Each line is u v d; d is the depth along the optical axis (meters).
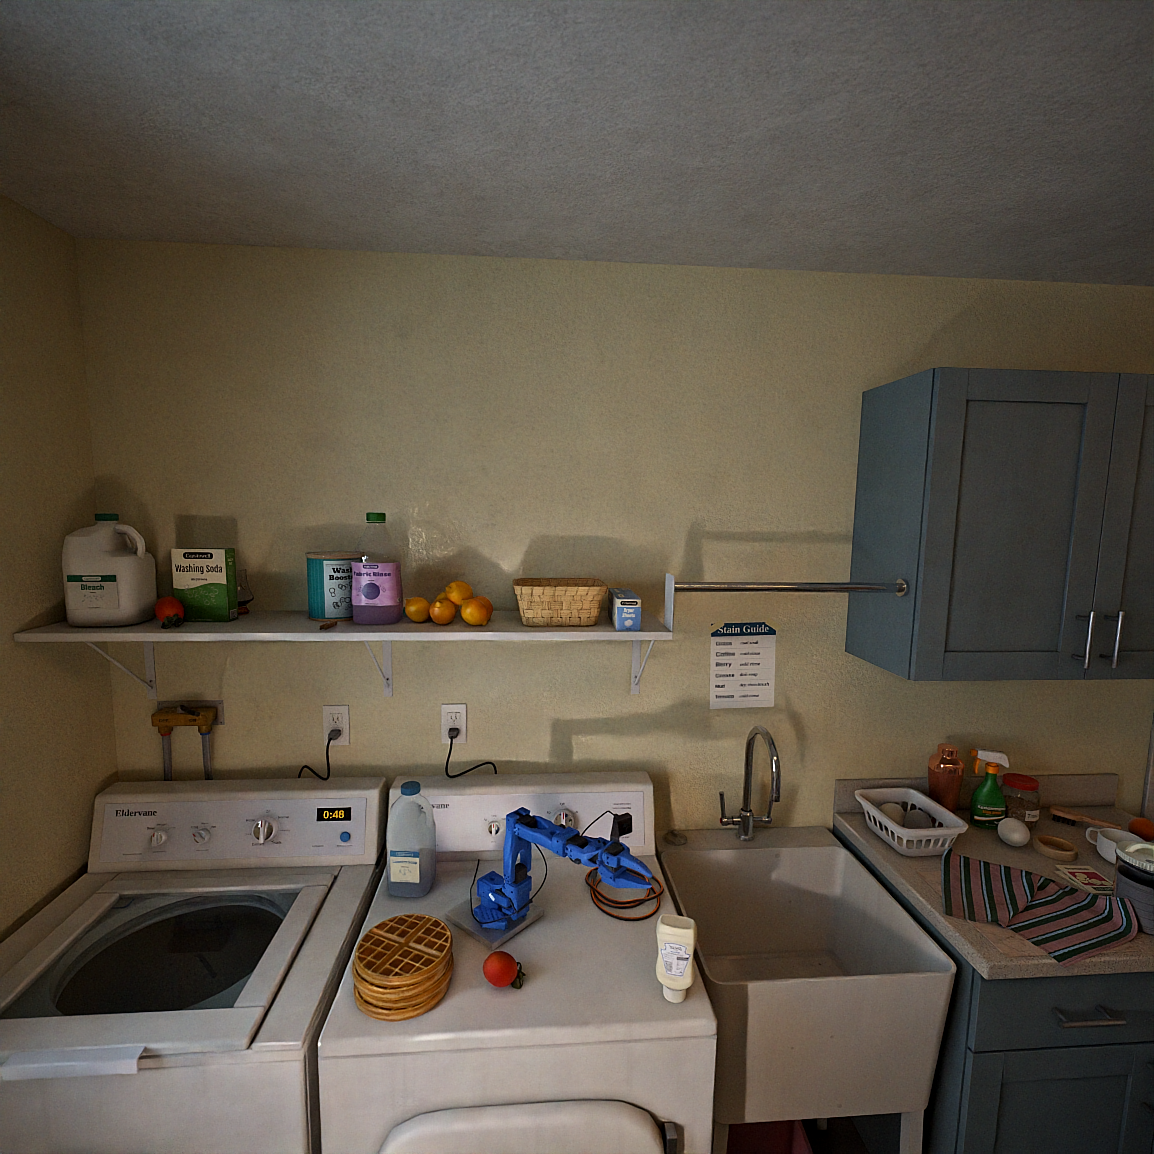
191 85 0.959
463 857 1.575
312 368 1.598
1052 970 1.252
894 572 1.562
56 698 1.463
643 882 1.086
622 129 1.055
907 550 1.509
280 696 1.695
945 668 1.490
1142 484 1.479
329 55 0.891
